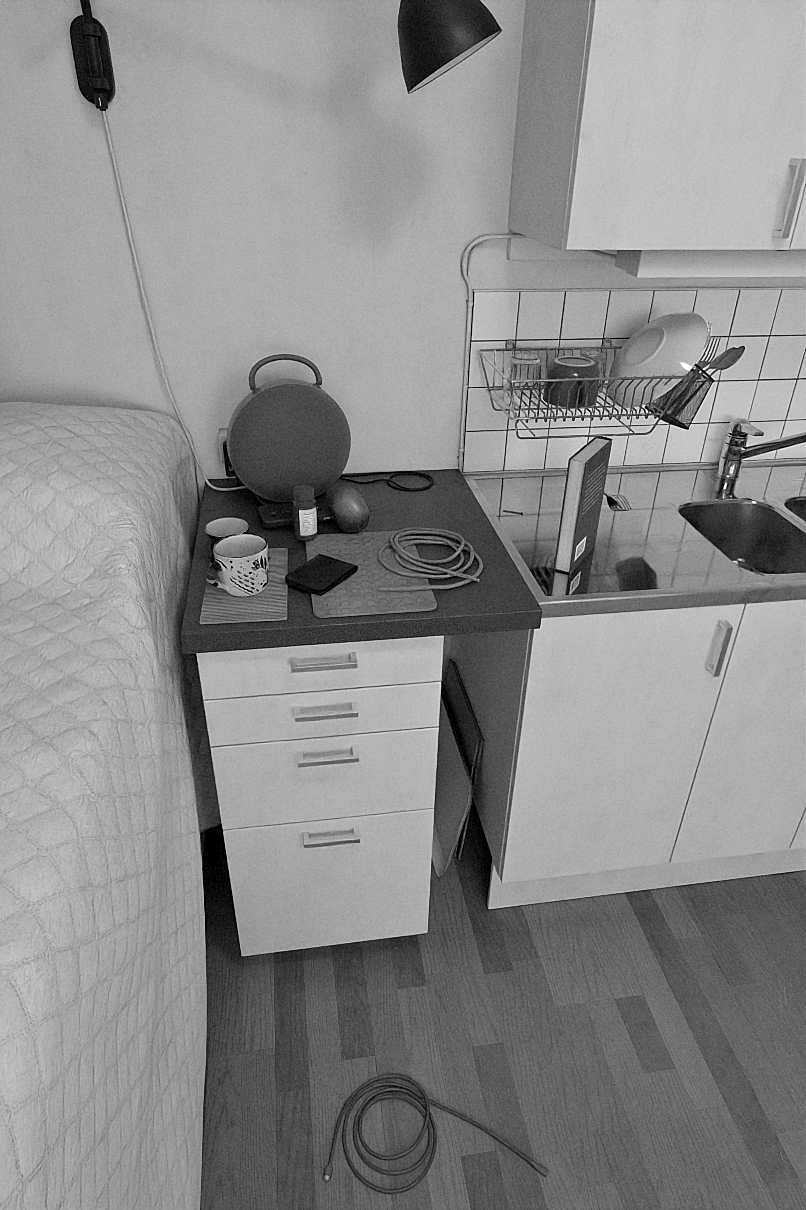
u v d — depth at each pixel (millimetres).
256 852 1498
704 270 1352
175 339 1575
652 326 1603
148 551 1212
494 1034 1597
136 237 1469
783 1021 1632
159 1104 1032
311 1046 1569
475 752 1805
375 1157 1401
